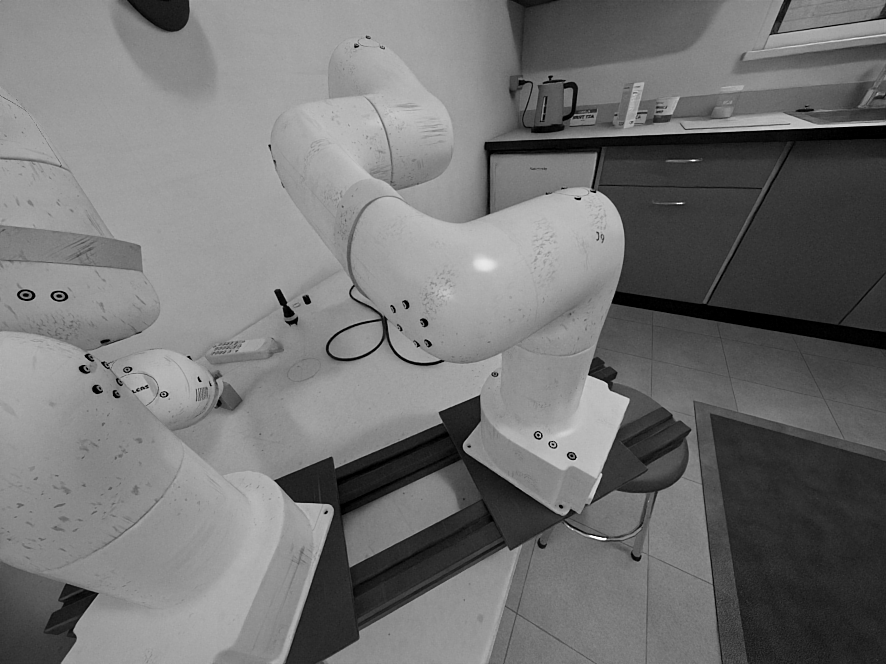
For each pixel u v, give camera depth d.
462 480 0.384
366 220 0.162
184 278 0.599
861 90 1.323
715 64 1.481
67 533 0.142
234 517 0.226
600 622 0.795
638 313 1.796
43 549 0.141
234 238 0.661
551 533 0.888
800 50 1.313
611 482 0.321
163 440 0.181
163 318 0.584
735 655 0.726
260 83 0.635
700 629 0.768
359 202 0.164
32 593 0.514
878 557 0.841
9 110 0.210
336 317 0.711
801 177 1.184
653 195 1.435
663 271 1.603
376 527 0.351
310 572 0.279
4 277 0.209
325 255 0.884
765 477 1.028
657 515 0.974
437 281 0.142
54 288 0.220
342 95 0.301
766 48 1.417
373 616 0.278
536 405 0.274
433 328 0.151
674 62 1.538
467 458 0.358
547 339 0.227
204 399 0.295
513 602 0.842
